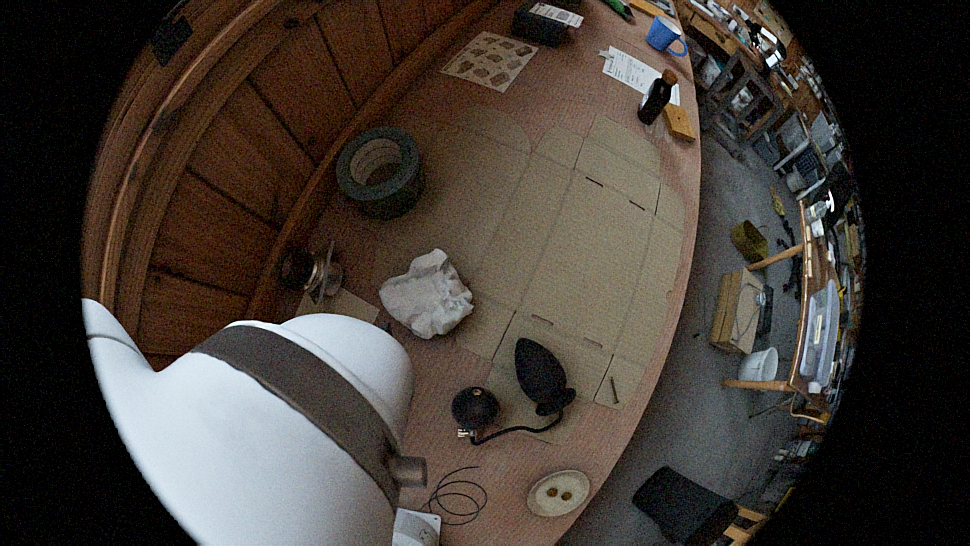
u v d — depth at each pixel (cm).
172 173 14.7
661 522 67.2
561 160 46.4
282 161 32.5
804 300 50.9
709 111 140.9
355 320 11.4
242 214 29.1
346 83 36.3
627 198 45.0
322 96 33.2
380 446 6.1
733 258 130.7
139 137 8.9
